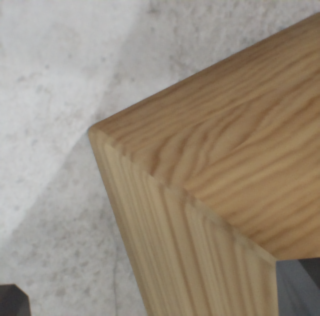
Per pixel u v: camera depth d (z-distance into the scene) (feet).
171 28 0.858
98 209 0.899
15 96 0.782
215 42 0.901
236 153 0.718
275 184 0.658
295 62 0.857
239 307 0.672
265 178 0.670
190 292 0.782
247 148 0.721
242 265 0.618
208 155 0.727
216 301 0.722
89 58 0.813
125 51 0.835
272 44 0.914
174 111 0.823
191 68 0.896
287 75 0.833
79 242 0.902
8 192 0.821
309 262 0.324
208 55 0.902
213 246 0.657
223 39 0.906
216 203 0.654
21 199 0.834
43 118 0.810
